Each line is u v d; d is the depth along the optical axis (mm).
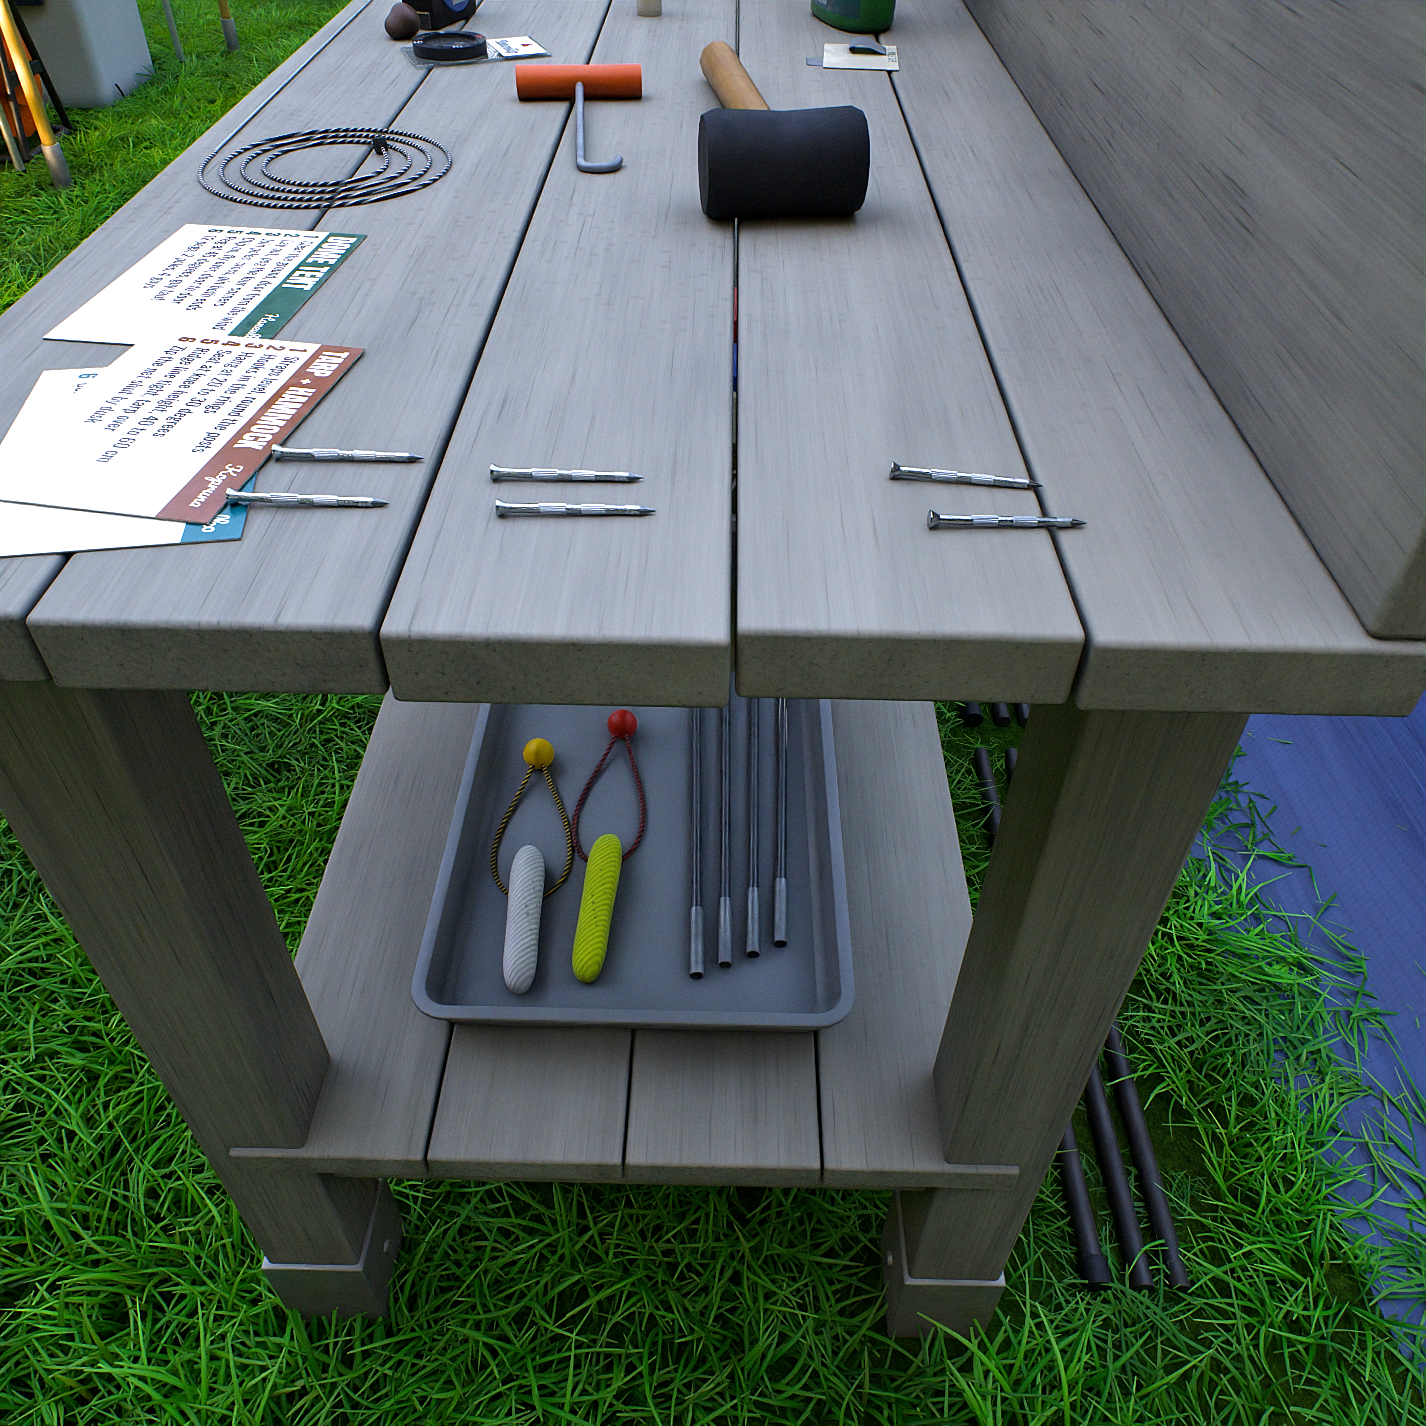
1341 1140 1082
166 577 405
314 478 454
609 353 539
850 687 404
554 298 584
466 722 1059
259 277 595
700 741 1029
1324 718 1457
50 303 571
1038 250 639
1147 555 423
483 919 890
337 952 871
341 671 399
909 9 1071
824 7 1014
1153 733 491
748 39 980
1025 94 850
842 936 845
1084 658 398
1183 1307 963
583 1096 787
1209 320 518
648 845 948
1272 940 1240
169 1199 991
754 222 665
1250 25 483
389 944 877
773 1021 792
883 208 685
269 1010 693
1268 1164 1052
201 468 454
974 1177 756
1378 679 393
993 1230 820
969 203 693
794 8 1068
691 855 934
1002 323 568
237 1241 974
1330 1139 1083
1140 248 607
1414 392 363
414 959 867
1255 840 1342
